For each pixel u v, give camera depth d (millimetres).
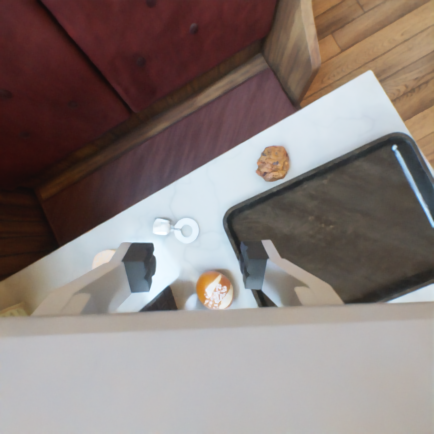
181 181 452
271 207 429
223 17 502
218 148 726
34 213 797
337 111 426
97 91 515
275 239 427
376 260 407
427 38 1118
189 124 738
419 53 1120
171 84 613
